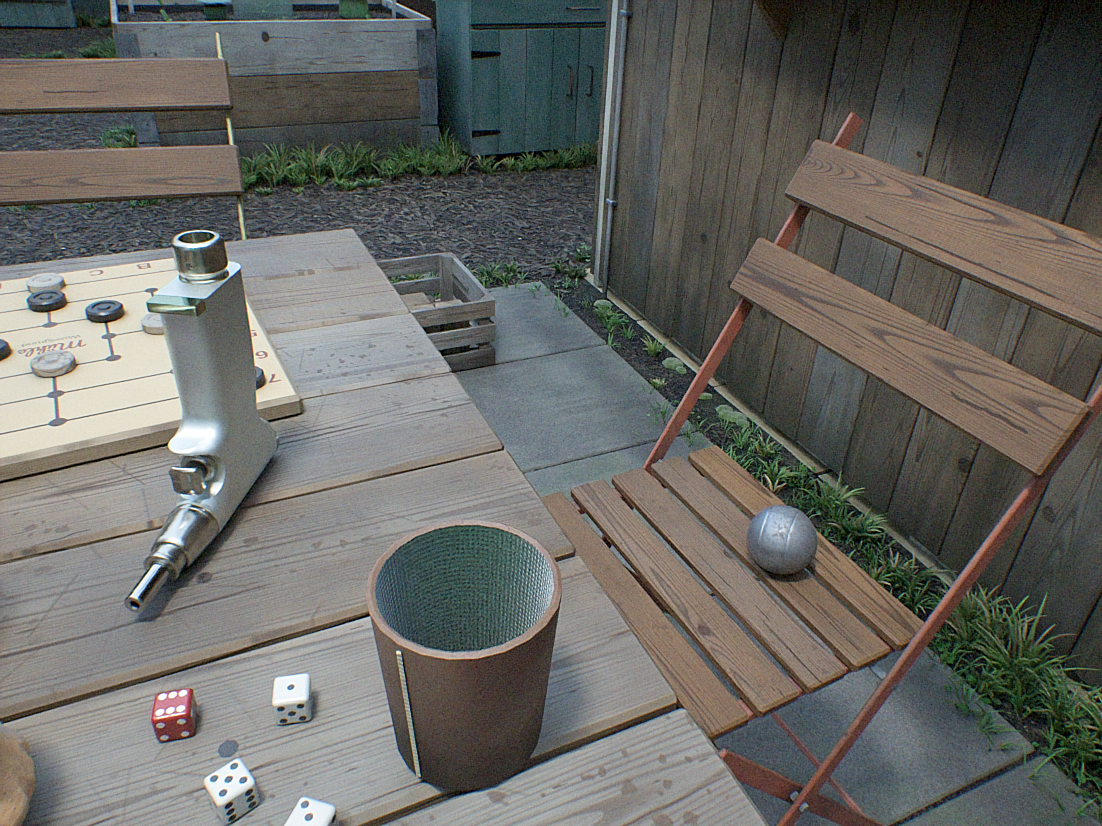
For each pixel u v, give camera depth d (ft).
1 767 1.018
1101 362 3.938
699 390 3.454
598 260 8.453
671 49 6.593
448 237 9.677
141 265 2.503
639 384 6.944
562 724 1.250
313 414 1.945
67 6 20.499
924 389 2.580
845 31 4.947
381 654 1.056
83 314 2.212
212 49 10.354
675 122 6.731
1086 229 3.858
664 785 1.172
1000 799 3.838
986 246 2.532
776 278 3.121
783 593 2.825
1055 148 3.918
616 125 7.491
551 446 6.114
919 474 5.069
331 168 11.145
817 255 5.526
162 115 10.475
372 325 2.349
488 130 11.791
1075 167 3.849
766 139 5.774
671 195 6.988
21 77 3.752
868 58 4.828
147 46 10.048
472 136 11.722
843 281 2.900
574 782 1.170
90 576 1.469
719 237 6.482
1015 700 4.257
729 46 5.938
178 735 1.193
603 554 2.945
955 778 3.920
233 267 1.524
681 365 7.253
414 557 1.169
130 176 3.891
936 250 2.654
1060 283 2.345
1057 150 3.911
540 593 1.165
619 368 7.163
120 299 2.299
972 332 4.529
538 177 11.860
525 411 6.508
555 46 11.615
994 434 2.389
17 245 8.877
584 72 11.987
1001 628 4.428
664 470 3.393
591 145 12.611
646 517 3.164
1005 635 4.540
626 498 3.276
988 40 4.124
